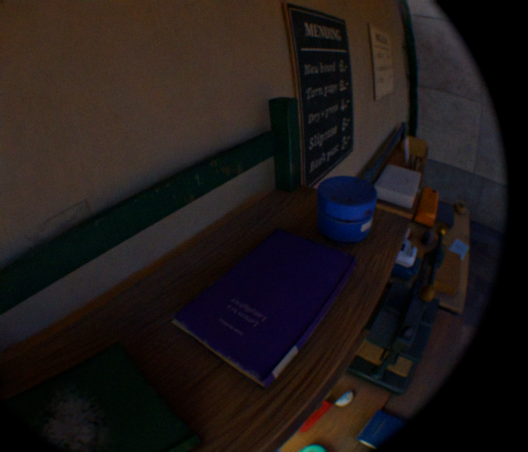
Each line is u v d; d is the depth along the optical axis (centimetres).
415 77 196.4
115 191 31.6
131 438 13.3
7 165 21.4
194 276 32.8
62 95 23.8
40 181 24.7
